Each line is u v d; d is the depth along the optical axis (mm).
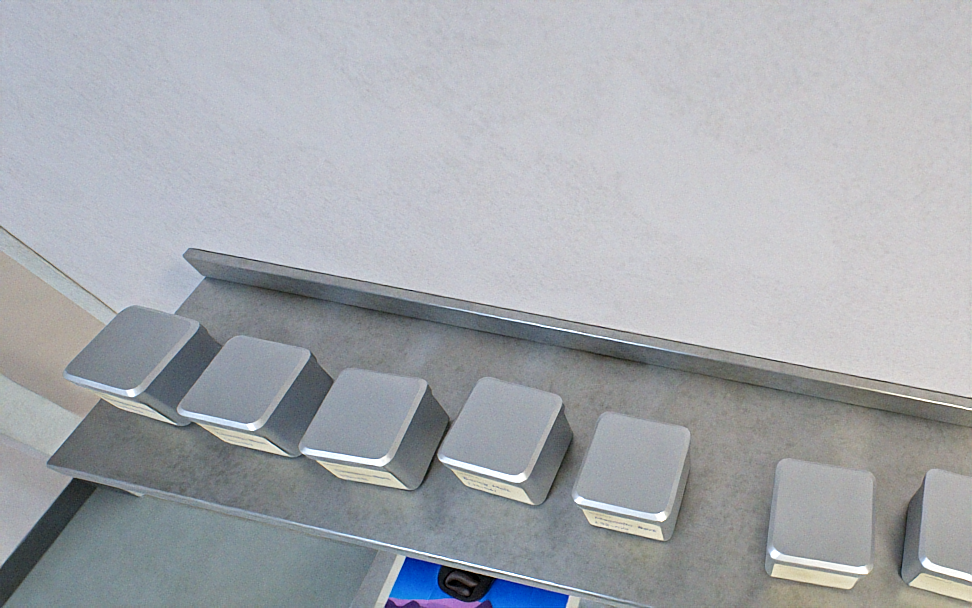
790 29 289
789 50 297
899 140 325
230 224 529
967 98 298
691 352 522
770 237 404
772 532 413
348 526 467
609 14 301
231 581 1758
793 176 359
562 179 400
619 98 340
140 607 1717
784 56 300
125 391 460
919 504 446
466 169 412
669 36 304
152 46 381
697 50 307
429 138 396
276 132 422
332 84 376
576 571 453
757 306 467
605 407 526
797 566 411
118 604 1720
